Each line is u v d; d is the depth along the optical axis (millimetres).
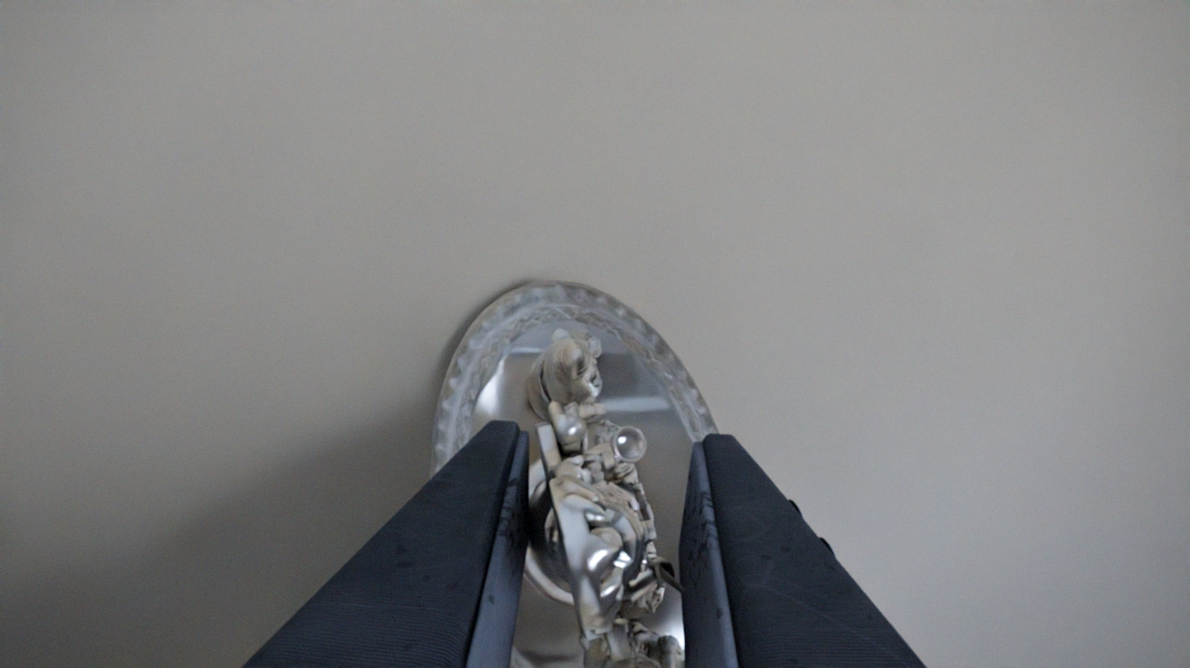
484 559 72
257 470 117
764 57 141
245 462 117
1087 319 134
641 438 103
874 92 141
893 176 137
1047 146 142
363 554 70
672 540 110
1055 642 120
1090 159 142
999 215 137
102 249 123
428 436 121
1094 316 134
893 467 125
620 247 130
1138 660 121
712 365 127
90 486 114
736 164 135
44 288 120
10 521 111
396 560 70
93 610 110
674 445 113
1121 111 146
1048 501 126
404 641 61
